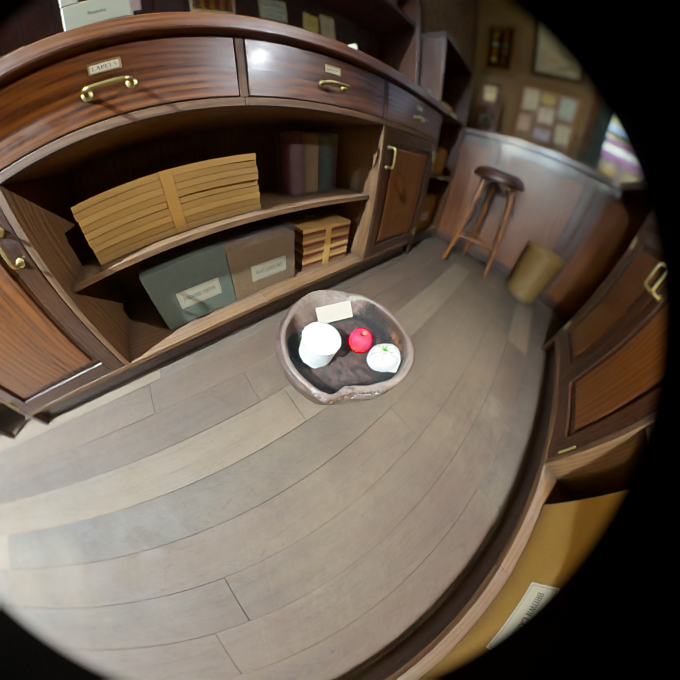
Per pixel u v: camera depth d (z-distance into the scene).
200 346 0.727
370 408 0.514
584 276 0.392
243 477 0.416
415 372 0.572
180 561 0.254
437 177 0.879
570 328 0.335
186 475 0.416
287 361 0.541
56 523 0.242
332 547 0.277
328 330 0.579
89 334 0.426
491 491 0.256
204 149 0.604
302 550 0.280
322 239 0.777
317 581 0.222
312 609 0.172
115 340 0.519
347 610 0.159
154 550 0.265
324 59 0.271
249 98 0.294
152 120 0.259
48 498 0.288
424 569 0.185
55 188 0.337
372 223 0.764
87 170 0.432
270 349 0.701
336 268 0.844
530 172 0.500
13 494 0.245
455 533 0.221
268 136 0.677
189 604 0.176
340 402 0.541
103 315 0.496
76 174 0.416
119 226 0.393
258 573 0.245
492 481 0.273
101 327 0.460
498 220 0.833
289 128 0.686
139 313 0.736
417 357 0.610
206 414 0.544
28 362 0.341
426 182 0.781
